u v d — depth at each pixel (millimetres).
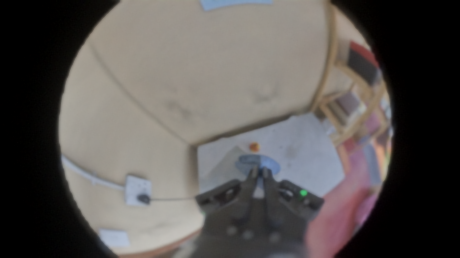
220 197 83
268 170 123
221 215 53
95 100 98
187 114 491
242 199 64
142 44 145
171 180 444
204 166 542
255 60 295
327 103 418
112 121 191
